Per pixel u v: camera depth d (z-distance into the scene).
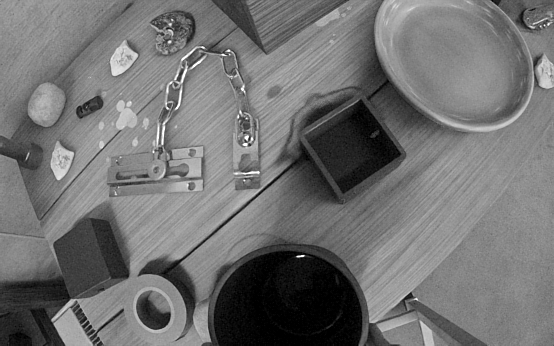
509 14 0.265
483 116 0.245
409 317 0.772
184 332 0.255
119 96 0.328
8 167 0.418
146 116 0.315
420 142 0.261
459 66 0.257
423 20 0.273
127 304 0.261
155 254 0.285
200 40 0.322
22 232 0.552
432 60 0.263
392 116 0.270
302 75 0.293
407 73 0.267
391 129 0.268
